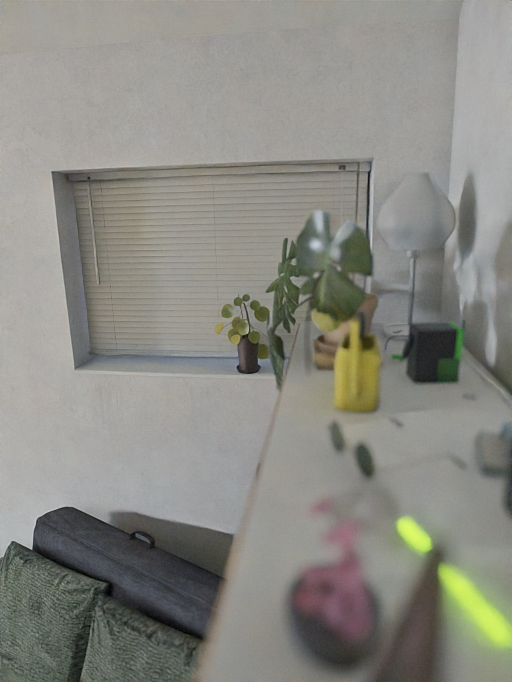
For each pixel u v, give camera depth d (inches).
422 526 18.78
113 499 70.19
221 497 67.41
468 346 44.85
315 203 59.38
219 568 70.69
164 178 61.35
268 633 14.03
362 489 21.48
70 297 64.10
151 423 65.94
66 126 57.10
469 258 44.92
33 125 57.63
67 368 65.62
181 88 54.14
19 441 69.97
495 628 13.64
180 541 70.42
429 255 55.01
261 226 61.02
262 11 49.44
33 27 52.56
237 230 61.64
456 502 20.30
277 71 52.26
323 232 33.17
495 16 37.65
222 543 69.43
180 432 65.65
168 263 64.09
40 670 51.10
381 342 46.25
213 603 49.35
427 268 55.41
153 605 51.50
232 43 52.16
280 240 61.13
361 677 12.55
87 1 49.55
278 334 64.37
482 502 20.23
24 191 59.96
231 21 50.67
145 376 64.21
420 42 49.53
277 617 14.60
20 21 51.97
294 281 62.30
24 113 57.41
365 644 12.54
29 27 52.59
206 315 65.15
